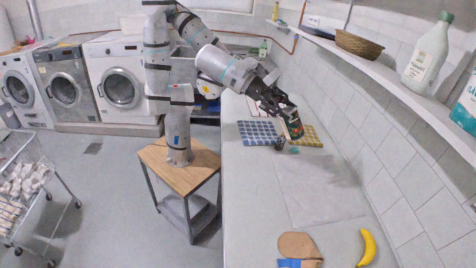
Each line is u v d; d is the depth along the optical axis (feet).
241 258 1.628
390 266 1.537
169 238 4.295
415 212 1.515
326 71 3.586
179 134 2.800
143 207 4.826
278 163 2.682
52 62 4.734
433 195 1.331
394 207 1.829
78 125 6.349
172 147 2.952
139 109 6.403
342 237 1.854
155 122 6.836
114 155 6.085
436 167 1.338
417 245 1.387
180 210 4.124
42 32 5.771
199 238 4.427
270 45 7.573
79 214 4.187
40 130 6.353
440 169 1.290
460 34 0.997
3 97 5.543
